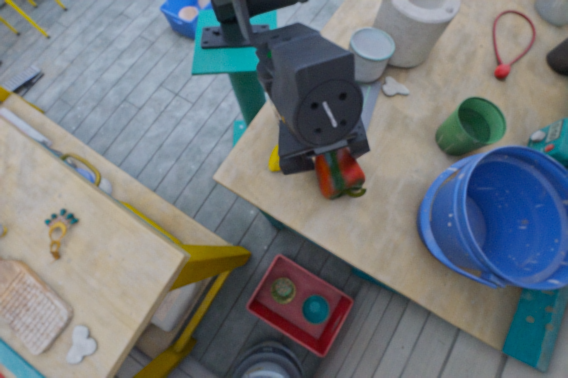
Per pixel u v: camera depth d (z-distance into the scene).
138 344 0.918
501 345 0.357
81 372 0.315
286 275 1.180
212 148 1.347
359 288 1.172
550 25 0.528
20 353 0.319
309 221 0.404
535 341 0.315
